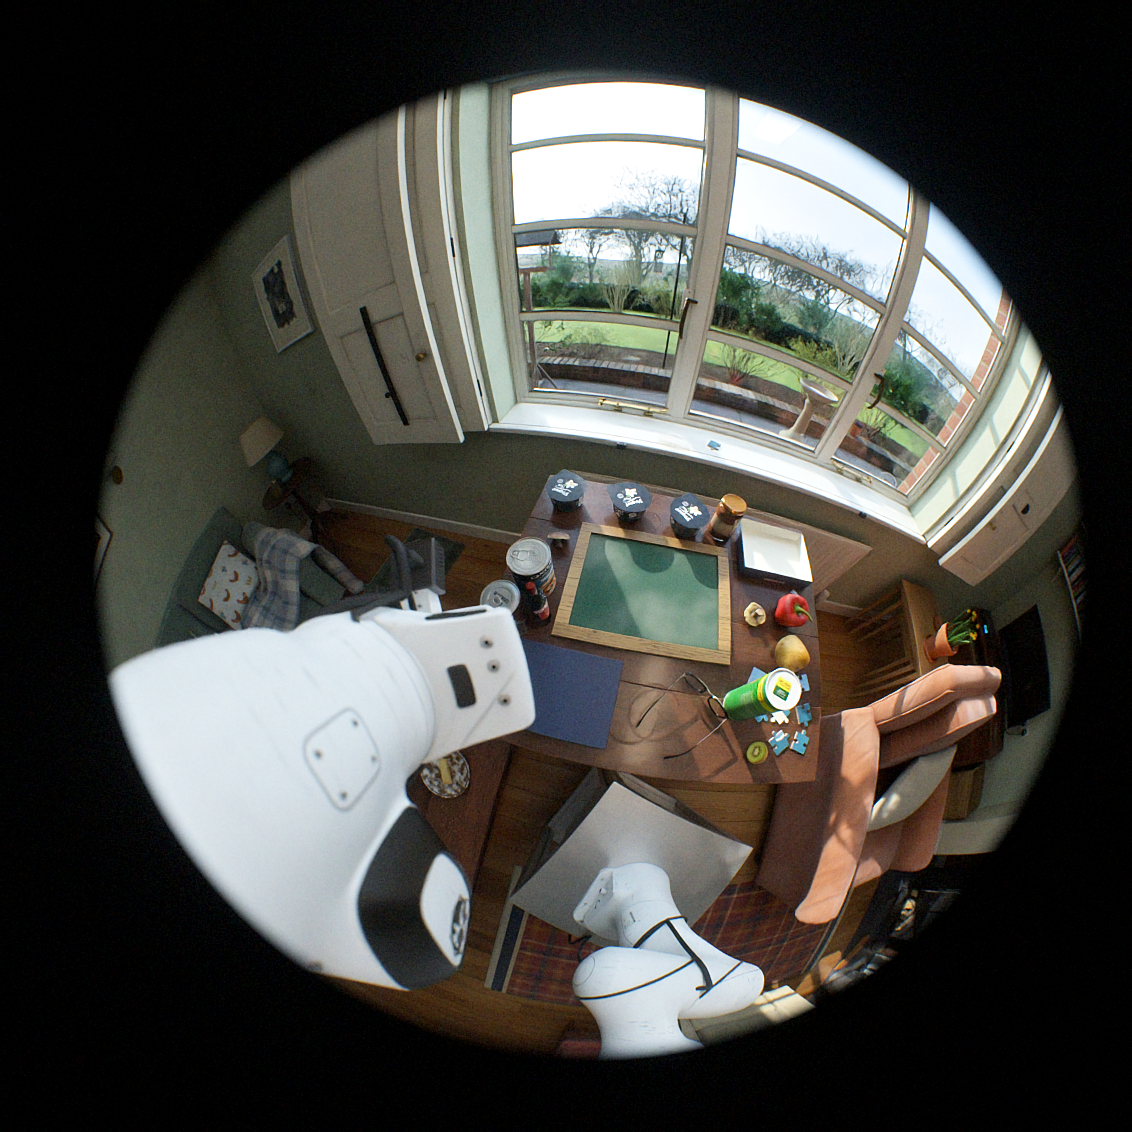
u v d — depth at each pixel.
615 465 0.974
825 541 0.882
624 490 0.721
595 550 0.691
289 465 1.185
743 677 0.535
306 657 0.058
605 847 0.409
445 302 0.497
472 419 0.836
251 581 0.830
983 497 0.368
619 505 0.694
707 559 0.682
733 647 0.570
